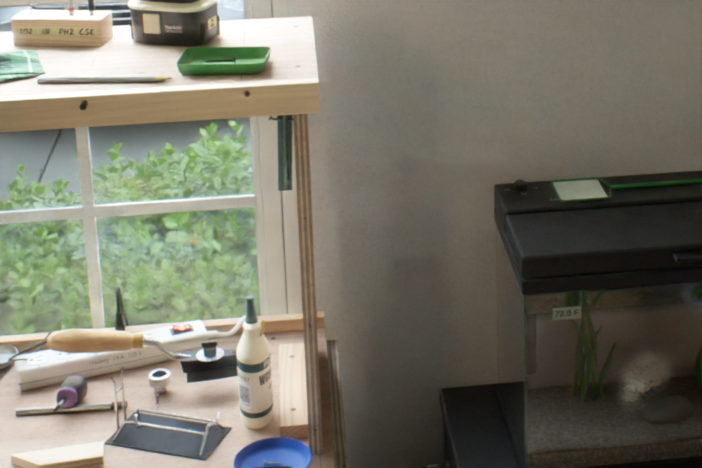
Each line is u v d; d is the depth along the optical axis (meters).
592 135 2.235
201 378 1.987
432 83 2.180
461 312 2.276
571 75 2.207
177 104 1.695
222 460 1.848
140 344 1.976
